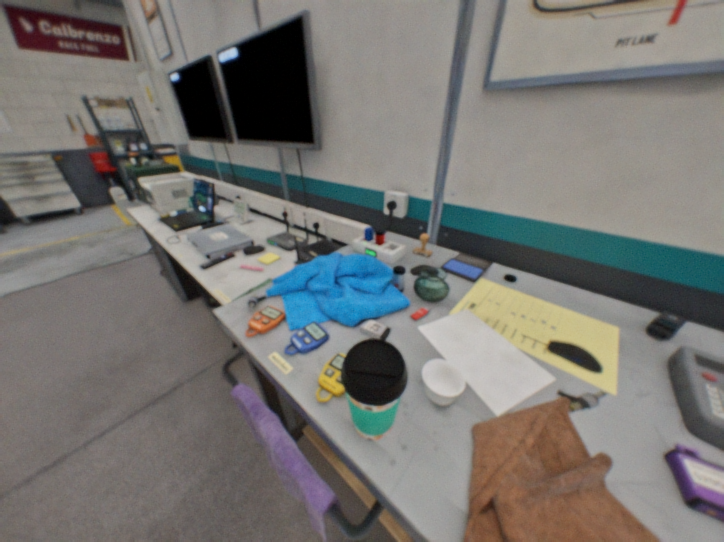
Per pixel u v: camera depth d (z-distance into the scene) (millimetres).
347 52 834
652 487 298
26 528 899
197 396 1344
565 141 567
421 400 399
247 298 640
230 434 1176
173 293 2178
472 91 646
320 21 854
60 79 3840
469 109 667
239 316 580
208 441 1150
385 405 290
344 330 536
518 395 402
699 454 314
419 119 765
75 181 4309
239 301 630
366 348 327
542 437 344
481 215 757
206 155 1985
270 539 873
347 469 890
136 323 1851
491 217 740
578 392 406
